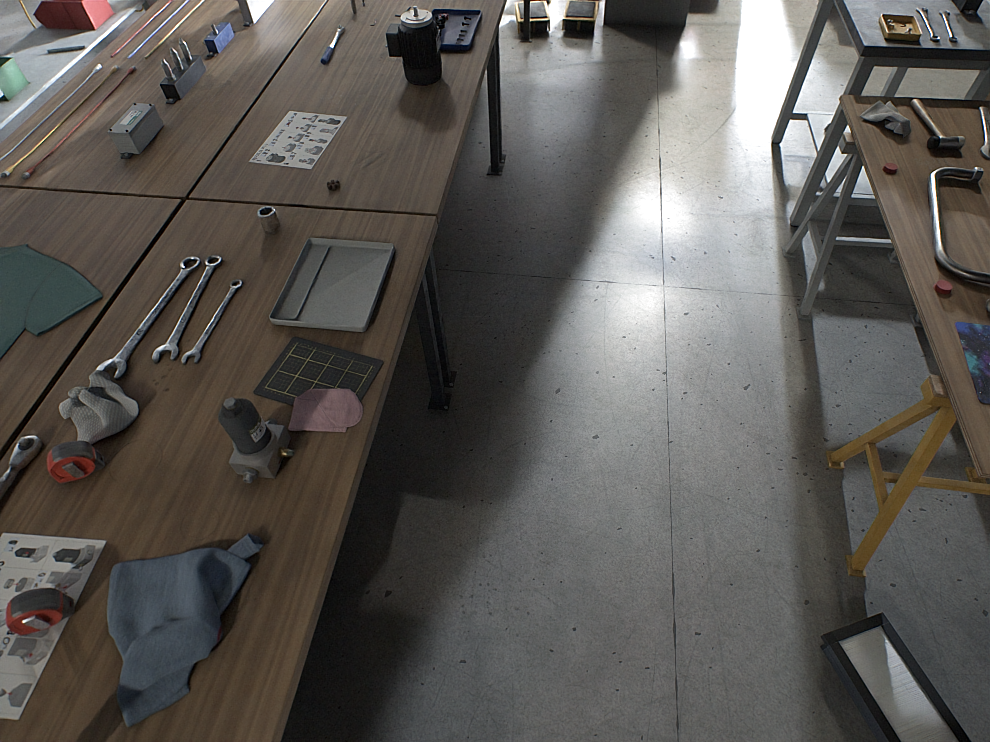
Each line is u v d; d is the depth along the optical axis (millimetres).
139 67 2310
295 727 1717
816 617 1854
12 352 1461
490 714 1723
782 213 2998
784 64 3875
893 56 2260
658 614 1873
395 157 1904
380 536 2051
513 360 2491
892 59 2300
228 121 2060
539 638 1841
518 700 1742
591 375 2433
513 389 2403
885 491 1821
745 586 1916
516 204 3101
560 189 3165
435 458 2226
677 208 3045
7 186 1879
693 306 2642
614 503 2099
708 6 4410
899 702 1638
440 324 2156
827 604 1876
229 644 1045
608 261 2828
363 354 1426
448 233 2981
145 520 1188
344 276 1581
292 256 1639
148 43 2429
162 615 1056
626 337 2547
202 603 1043
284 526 1172
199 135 2012
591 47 4087
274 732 964
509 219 3031
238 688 1003
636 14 4209
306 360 1416
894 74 2984
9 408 1361
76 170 1912
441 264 2849
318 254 1635
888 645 1725
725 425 2274
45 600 1026
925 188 1944
